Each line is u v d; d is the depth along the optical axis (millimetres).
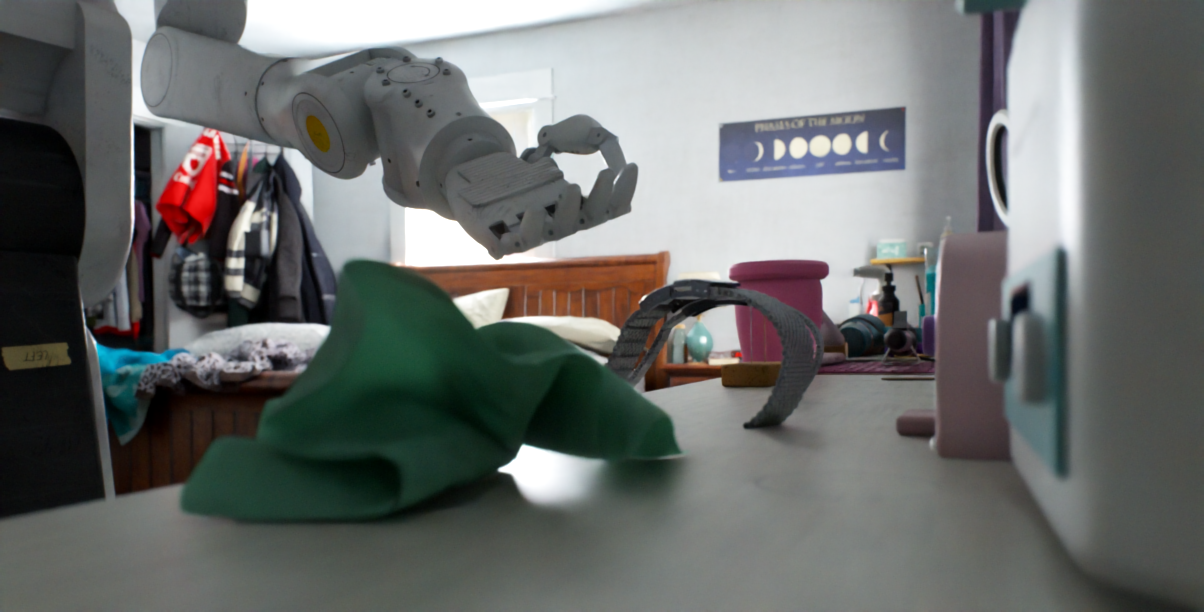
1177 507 138
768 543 218
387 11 4997
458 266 5339
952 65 4500
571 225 562
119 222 804
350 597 177
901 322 1233
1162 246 140
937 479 309
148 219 5707
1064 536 167
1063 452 165
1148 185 141
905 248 4459
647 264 4941
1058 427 165
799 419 523
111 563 208
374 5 4906
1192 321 136
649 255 4933
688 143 4969
